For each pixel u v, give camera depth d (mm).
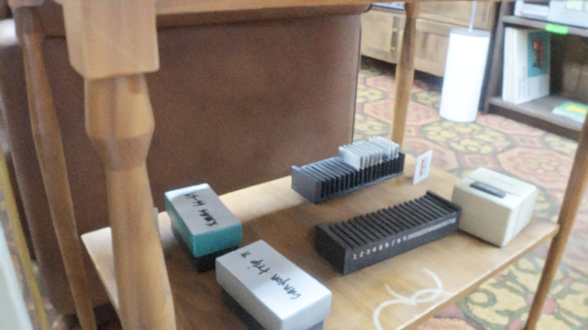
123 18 195
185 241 557
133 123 216
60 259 714
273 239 625
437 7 2086
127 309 259
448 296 523
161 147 753
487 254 600
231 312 493
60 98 633
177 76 727
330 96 931
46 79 517
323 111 934
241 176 870
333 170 751
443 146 1683
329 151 983
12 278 180
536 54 1993
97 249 587
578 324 850
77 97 647
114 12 192
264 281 454
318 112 927
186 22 704
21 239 332
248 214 682
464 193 633
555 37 2127
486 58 1986
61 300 743
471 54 1828
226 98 793
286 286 448
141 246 245
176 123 754
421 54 2227
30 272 344
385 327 478
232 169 852
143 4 198
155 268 255
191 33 716
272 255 494
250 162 871
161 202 788
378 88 2382
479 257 594
